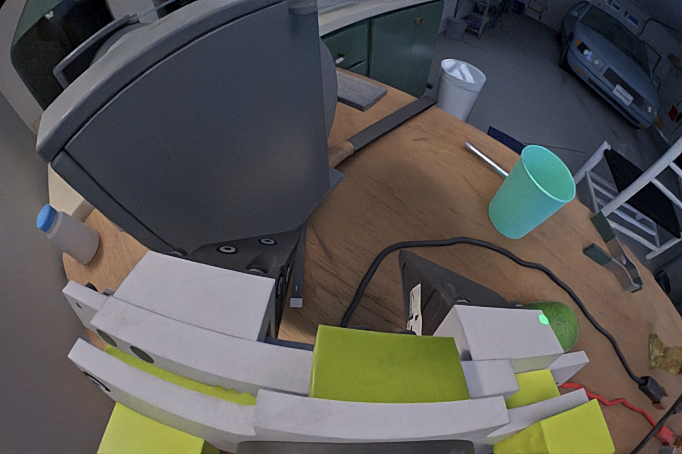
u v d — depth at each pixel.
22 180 0.240
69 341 0.188
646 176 0.698
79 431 0.104
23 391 0.069
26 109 0.296
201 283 0.060
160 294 0.053
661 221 0.822
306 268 0.271
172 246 0.110
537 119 1.794
